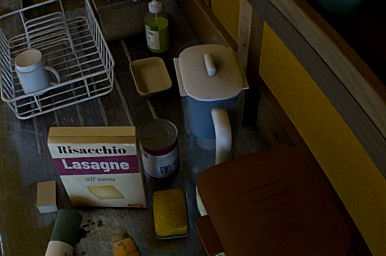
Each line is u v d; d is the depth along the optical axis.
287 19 0.344
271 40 0.941
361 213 0.751
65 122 0.998
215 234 0.581
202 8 1.056
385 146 0.257
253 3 0.393
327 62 0.301
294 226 0.564
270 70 0.998
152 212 0.832
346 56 0.278
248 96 0.880
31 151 0.952
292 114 0.951
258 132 0.933
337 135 0.777
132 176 0.755
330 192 0.696
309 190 0.598
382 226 0.686
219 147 0.657
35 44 1.203
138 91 1.006
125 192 0.798
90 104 1.028
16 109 1.011
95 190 0.800
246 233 0.567
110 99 1.032
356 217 0.773
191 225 0.807
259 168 0.631
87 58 1.134
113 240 0.776
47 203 0.832
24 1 1.458
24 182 0.900
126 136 0.694
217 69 0.691
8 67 1.090
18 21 1.292
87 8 1.168
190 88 0.672
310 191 0.597
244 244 0.557
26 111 1.014
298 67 0.856
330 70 0.302
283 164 0.631
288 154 0.642
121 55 1.132
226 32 0.986
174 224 0.773
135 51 1.138
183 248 0.778
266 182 0.615
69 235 0.765
